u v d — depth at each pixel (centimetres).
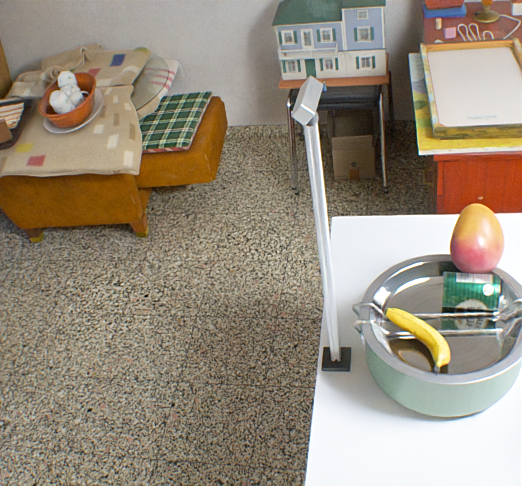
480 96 224.2
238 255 303.9
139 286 297.8
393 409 134.5
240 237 313.0
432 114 215.1
